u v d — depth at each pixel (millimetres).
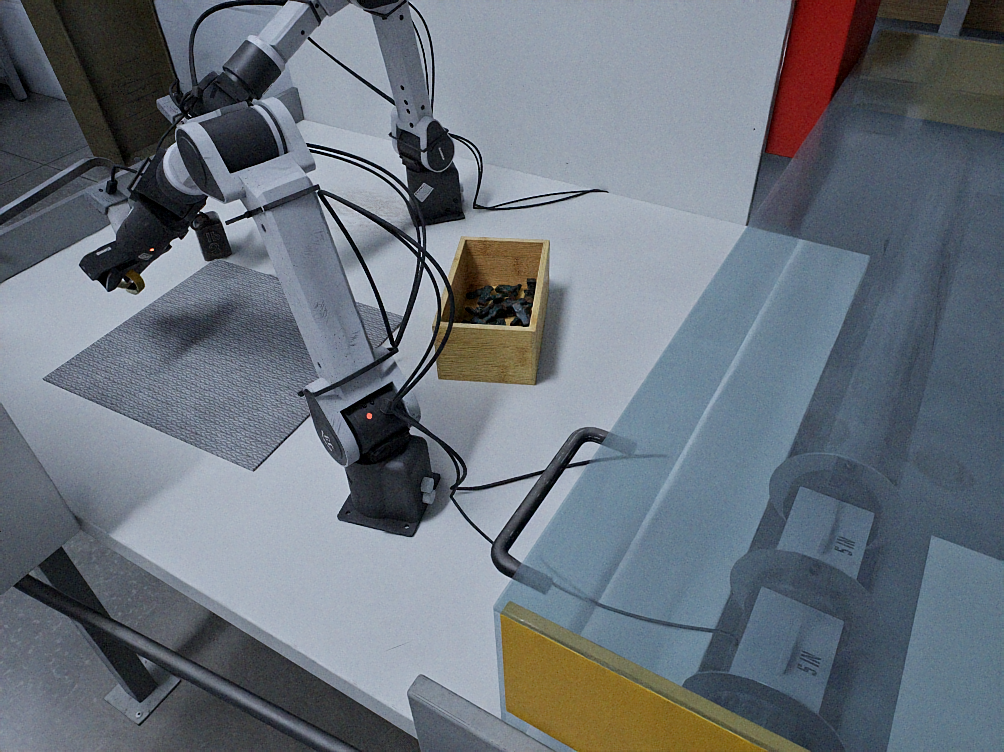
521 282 1136
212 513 846
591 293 1142
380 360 747
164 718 1688
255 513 844
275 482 878
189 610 1891
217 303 1144
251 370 1024
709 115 1198
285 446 921
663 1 1133
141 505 858
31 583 897
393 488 791
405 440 791
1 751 1644
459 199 1310
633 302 1122
